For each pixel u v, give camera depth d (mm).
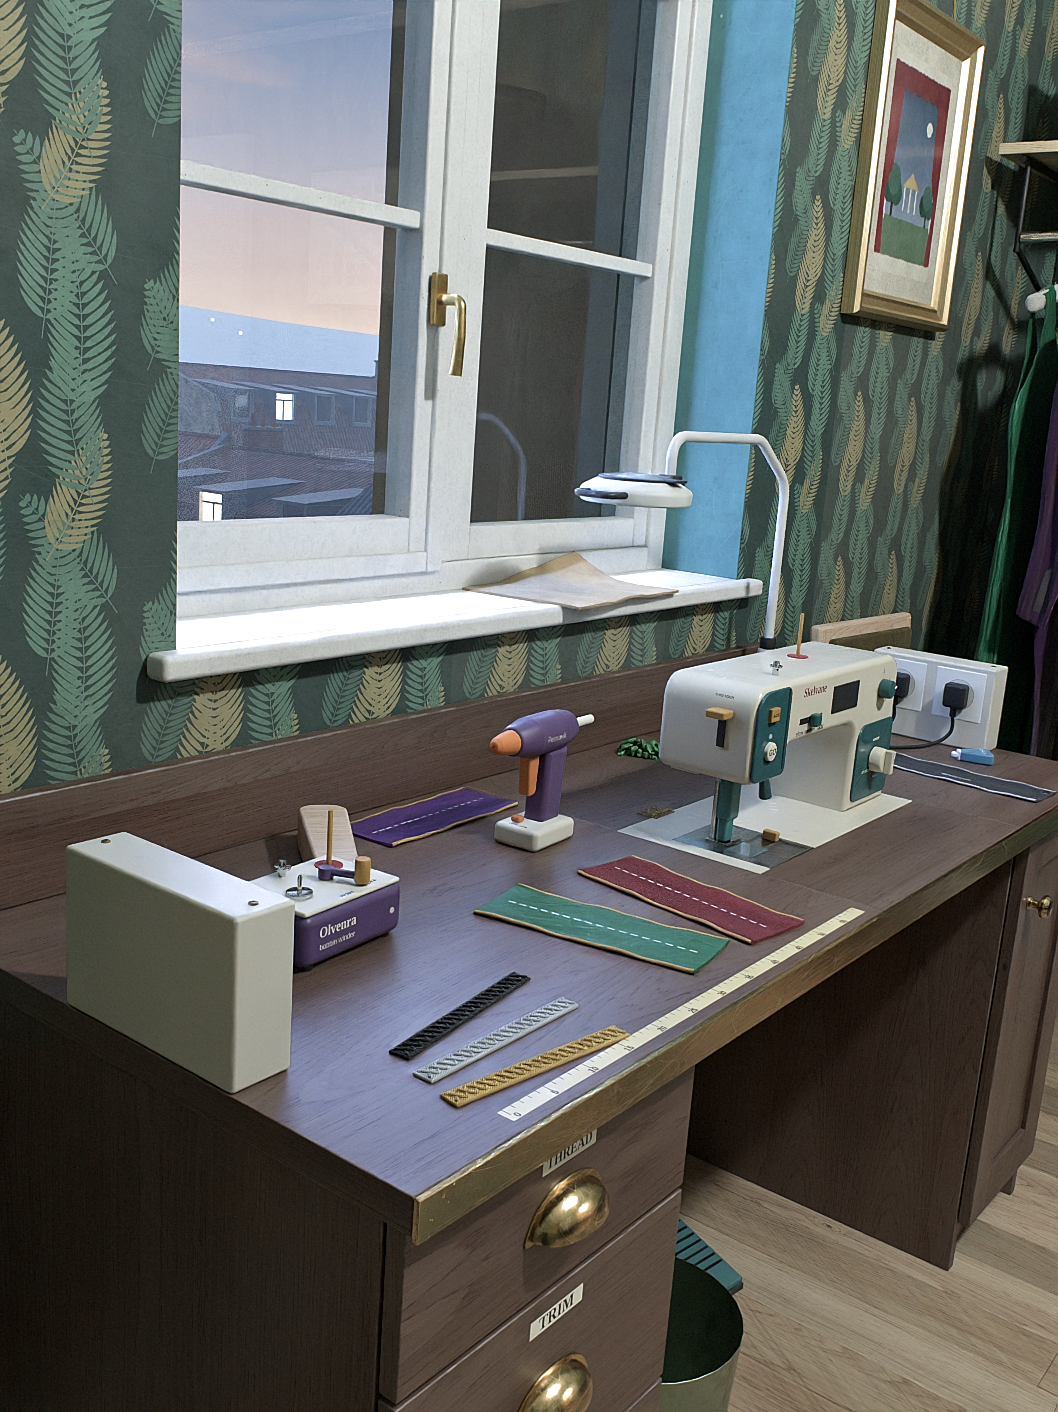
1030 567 2707
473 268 1923
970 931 1968
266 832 1536
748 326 2284
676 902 1419
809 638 2639
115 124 1262
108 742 1390
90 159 1249
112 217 1278
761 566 2427
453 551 1998
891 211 2535
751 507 2356
